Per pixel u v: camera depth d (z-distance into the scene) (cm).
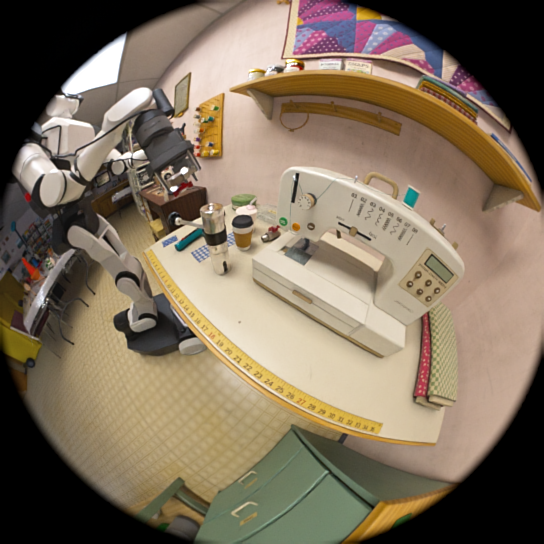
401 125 15.6
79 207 13.2
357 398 19.4
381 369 23.3
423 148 16.1
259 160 58.8
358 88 11.1
